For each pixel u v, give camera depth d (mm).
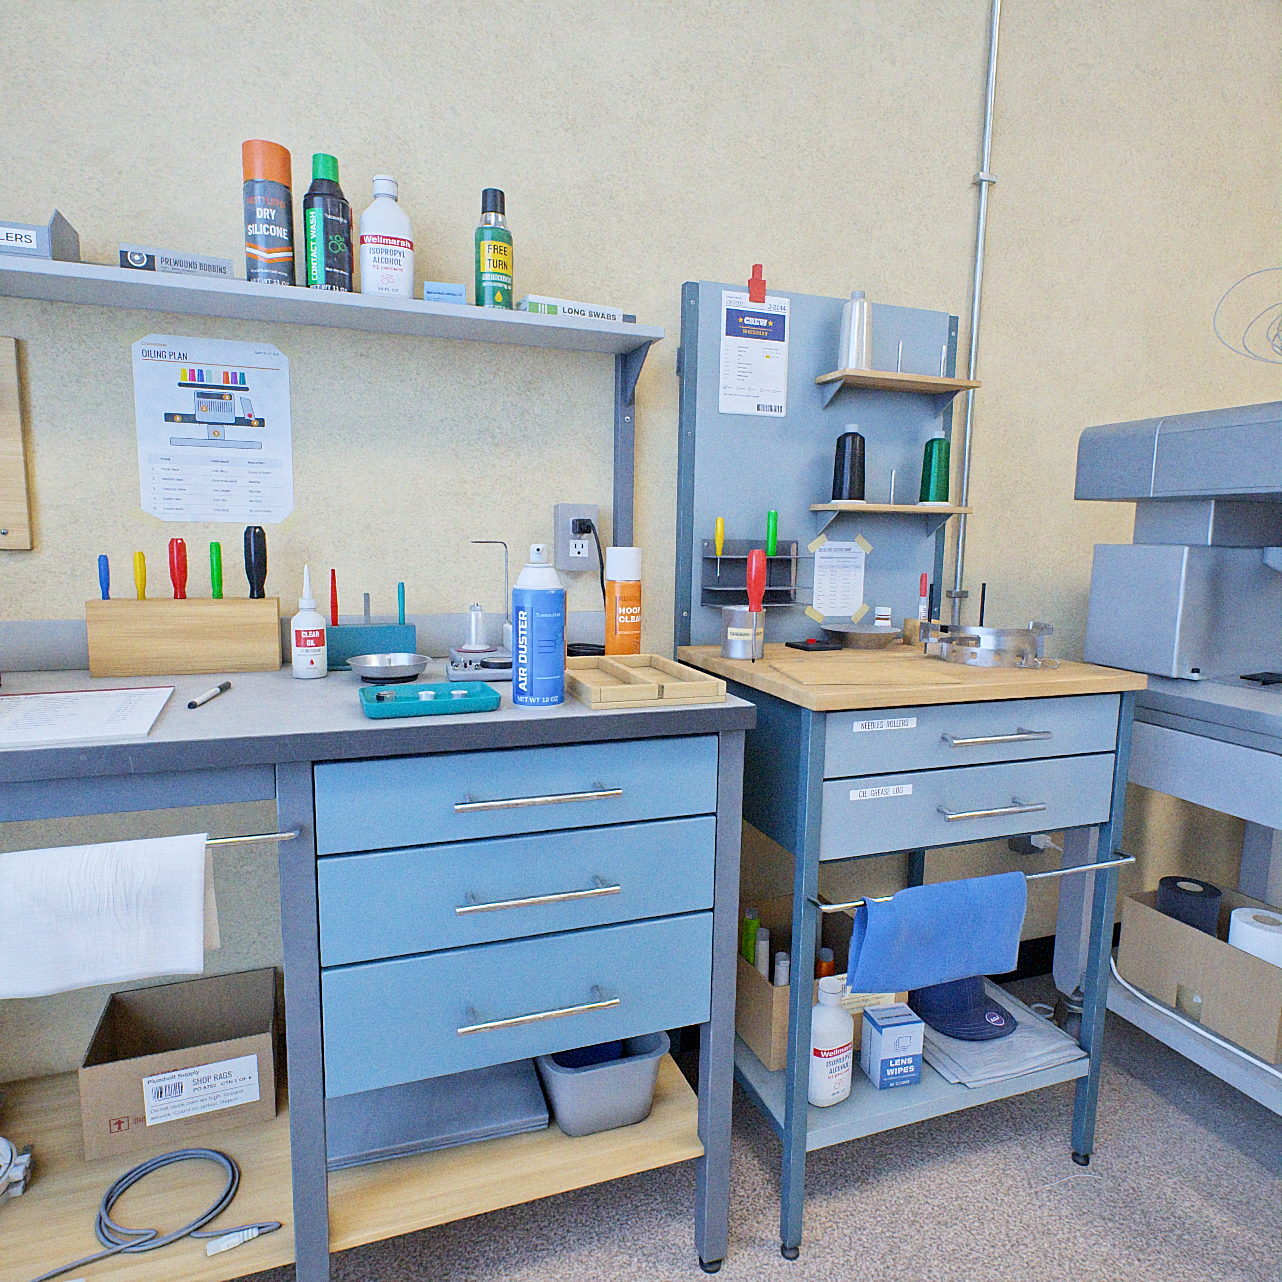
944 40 1635
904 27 1602
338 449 1352
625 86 1436
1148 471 1429
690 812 1091
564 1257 1227
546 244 1424
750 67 1507
